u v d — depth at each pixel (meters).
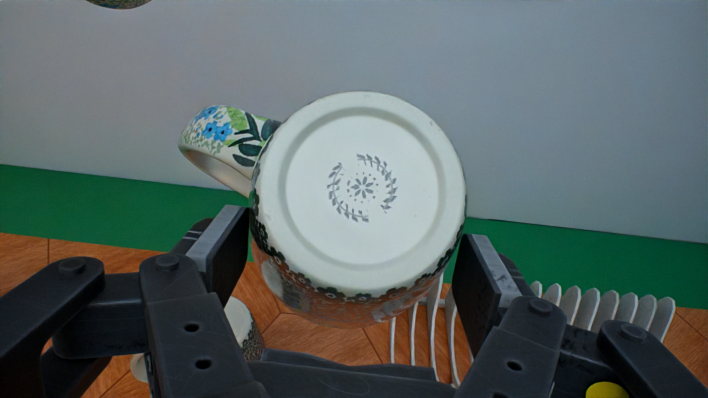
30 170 0.645
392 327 0.489
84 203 0.606
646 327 0.490
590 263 0.619
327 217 0.120
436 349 0.491
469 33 0.491
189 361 0.066
